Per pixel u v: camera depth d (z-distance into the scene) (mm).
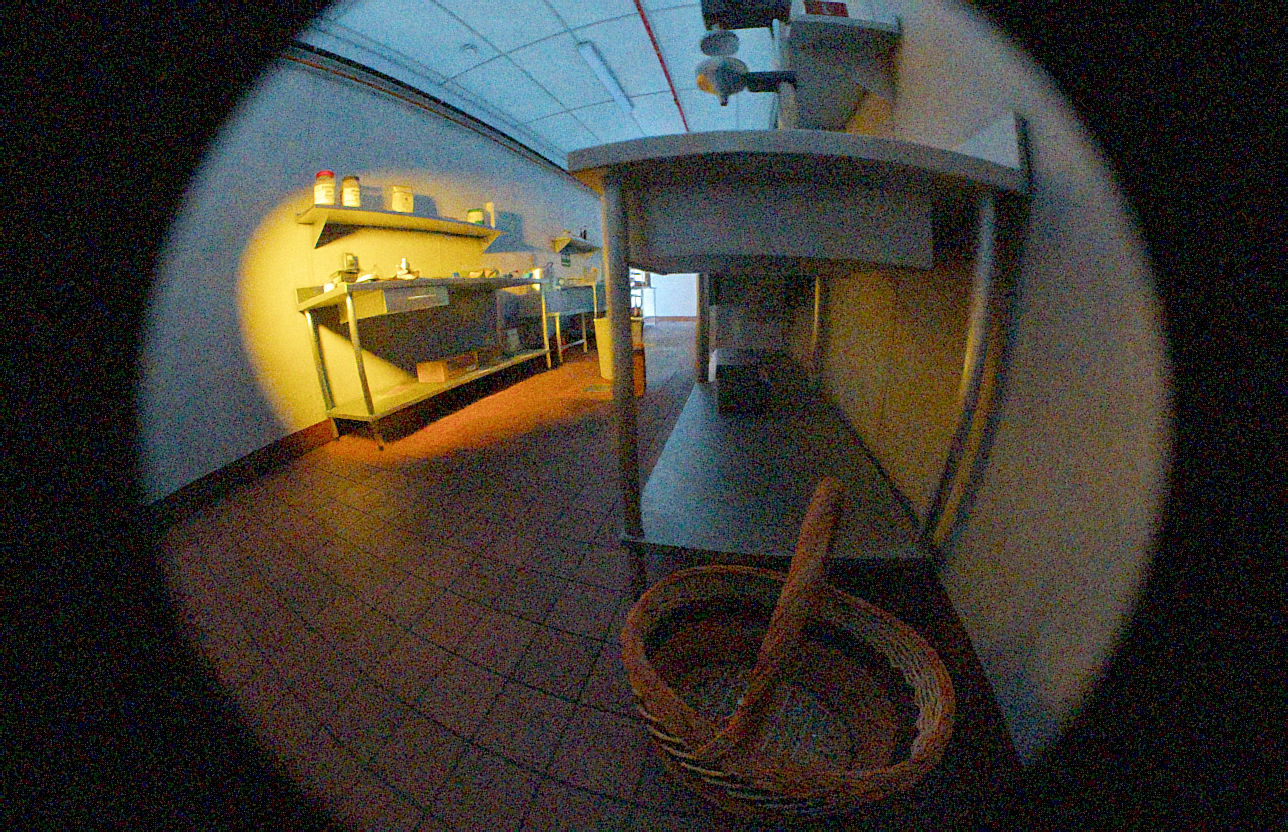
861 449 992
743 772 214
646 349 4346
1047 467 294
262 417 1224
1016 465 361
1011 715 224
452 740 391
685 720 265
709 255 545
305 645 477
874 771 180
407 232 2113
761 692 207
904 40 427
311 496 1089
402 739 365
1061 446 270
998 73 229
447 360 2154
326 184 1223
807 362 2082
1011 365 379
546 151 3769
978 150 336
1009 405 385
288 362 1371
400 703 432
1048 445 295
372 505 1079
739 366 1571
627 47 1880
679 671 533
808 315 2052
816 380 1654
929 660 277
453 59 1634
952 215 467
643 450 1545
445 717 431
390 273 2043
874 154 329
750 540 645
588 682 544
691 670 549
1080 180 174
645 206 535
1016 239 327
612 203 465
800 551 220
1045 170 227
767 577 454
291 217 1196
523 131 3178
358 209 1443
